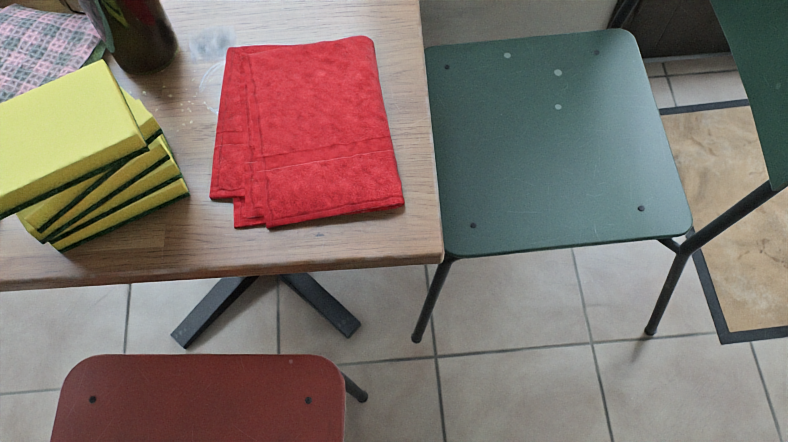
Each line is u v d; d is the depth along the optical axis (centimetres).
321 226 64.6
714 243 143.0
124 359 89.7
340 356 135.4
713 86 160.5
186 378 88.4
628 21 149.4
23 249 64.4
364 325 138.0
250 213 64.4
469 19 145.2
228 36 74.8
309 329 137.9
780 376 131.4
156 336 138.2
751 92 81.8
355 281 142.1
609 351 134.4
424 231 64.1
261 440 84.9
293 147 66.6
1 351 137.7
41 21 72.9
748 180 149.2
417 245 63.5
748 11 82.3
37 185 52.1
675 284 107.0
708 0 145.9
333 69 70.4
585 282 140.7
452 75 107.9
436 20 144.6
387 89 71.2
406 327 137.6
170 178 63.2
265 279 142.8
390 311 139.1
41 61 70.6
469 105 105.4
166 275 63.7
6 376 135.5
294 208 64.1
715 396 130.1
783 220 144.9
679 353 133.8
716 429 127.6
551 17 146.7
